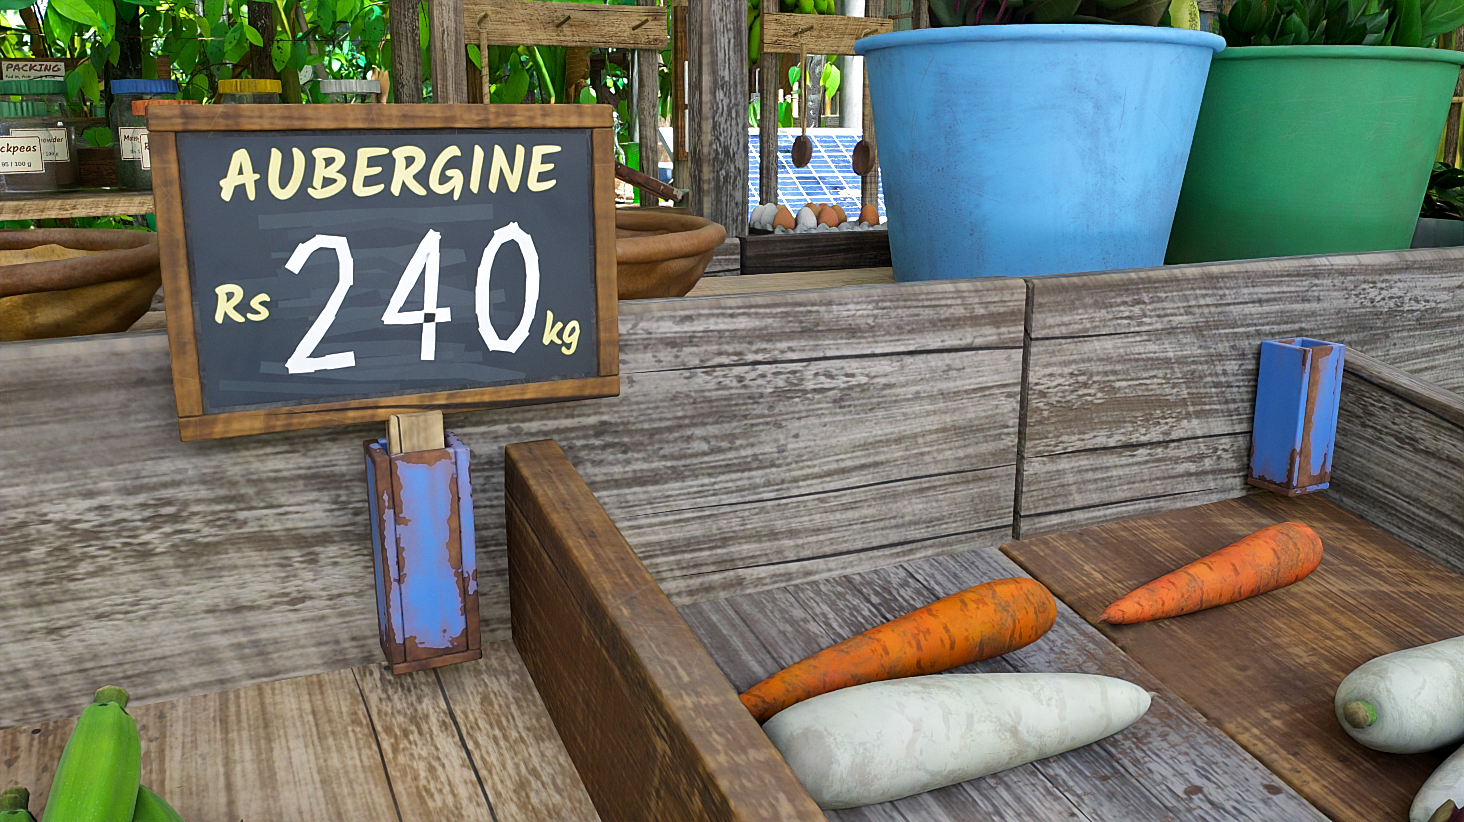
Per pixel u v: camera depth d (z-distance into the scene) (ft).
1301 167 2.368
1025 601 1.482
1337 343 1.925
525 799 1.205
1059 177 2.037
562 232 1.315
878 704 1.202
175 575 1.269
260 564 1.308
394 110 1.201
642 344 1.461
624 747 1.088
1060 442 1.810
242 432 1.201
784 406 1.572
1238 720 1.431
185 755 1.215
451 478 1.279
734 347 1.519
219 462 1.265
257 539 1.301
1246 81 2.367
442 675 1.384
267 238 1.177
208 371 1.179
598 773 1.177
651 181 7.073
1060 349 1.770
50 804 0.947
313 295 1.210
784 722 1.179
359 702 1.323
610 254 1.341
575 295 1.338
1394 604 1.725
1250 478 2.001
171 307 1.145
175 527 1.258
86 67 11.794
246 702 1.304
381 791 1.196
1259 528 1.923
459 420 1.377
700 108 2.566
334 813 1.161
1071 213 2.061
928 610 1.455
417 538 1.276
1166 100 2.034
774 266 2.625
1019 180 2.052
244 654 1.321
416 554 1.279
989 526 1.781
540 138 1.281
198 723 1.263
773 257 2.619
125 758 0.998
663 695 0.982
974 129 2.053
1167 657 1.545
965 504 1.750
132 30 12.109
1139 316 1.829
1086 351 1.794
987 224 2.104
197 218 1.144
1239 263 1.928
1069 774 1.313
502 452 1.409
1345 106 2.304
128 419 1.214
